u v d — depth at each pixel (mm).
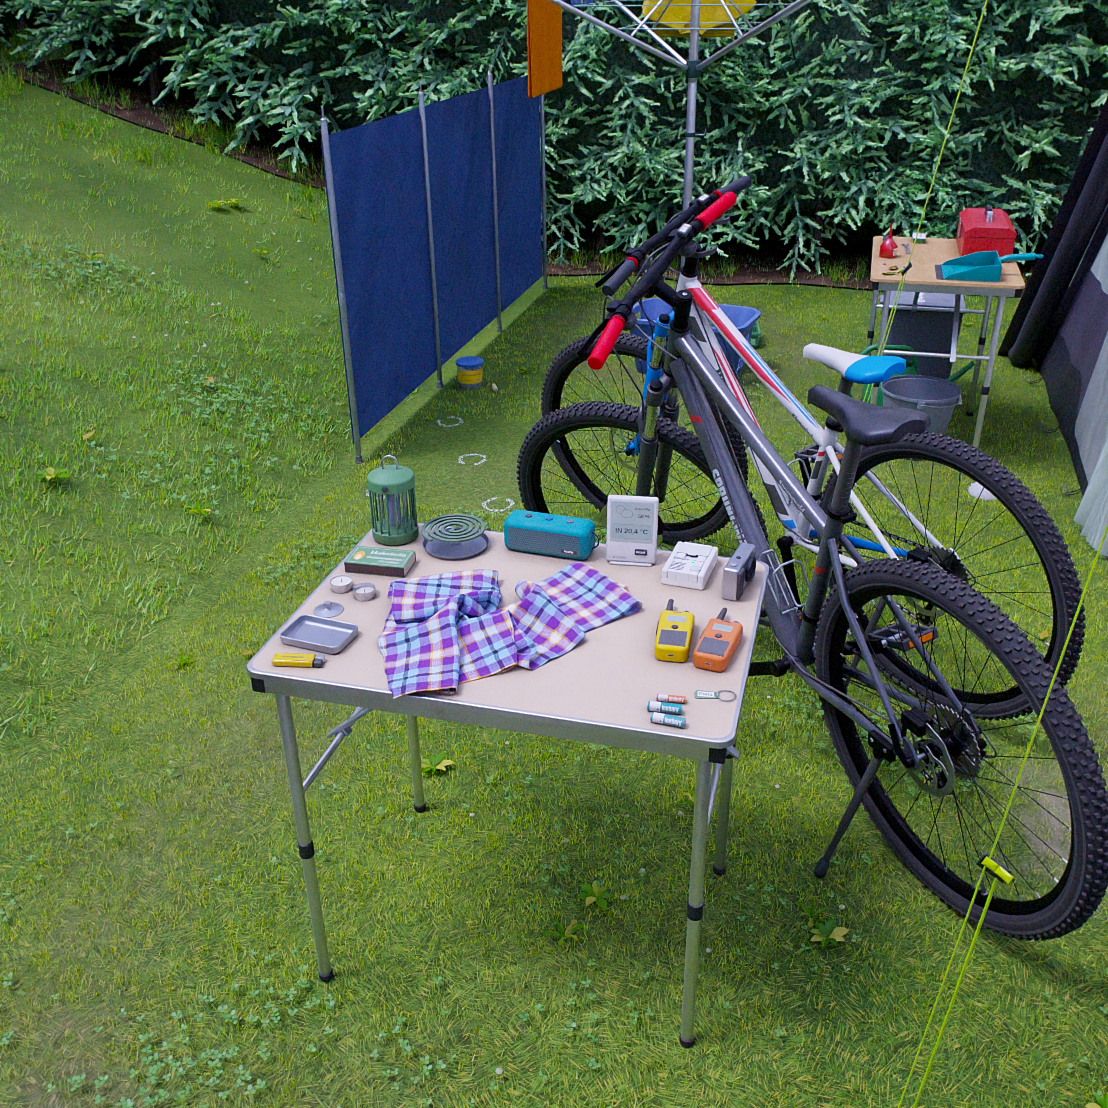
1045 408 4615
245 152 7129
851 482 2040
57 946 2127
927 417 1864
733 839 2361
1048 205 6262
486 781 2542
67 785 2551
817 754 2611
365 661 1722
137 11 6861
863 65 6284
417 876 2278
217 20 7213
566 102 6597
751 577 1912
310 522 3744
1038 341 4923
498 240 5601
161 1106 1822
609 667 1697
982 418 3934
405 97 6797
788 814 2428
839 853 2319
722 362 2943
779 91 6507
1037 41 6096
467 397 4839
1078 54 5739
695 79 4904
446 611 1746
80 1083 1863
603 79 6331
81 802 2498
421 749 2650
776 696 2811
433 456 4254
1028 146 6299
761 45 6426
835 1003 1983
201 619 3201
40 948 2123
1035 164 6340
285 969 2061
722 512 3335
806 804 2456
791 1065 1873
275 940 2132
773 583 2425
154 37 6835
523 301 6232
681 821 2413
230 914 2193
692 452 2656
